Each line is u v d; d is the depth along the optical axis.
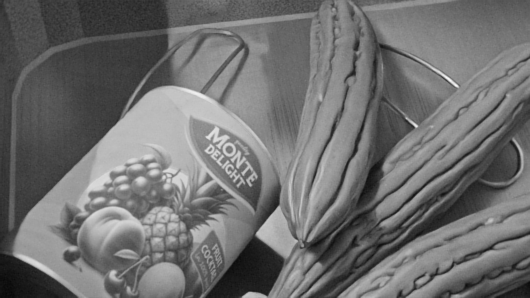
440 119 0.455
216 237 0.398
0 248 0.376
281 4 0.553
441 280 0.400
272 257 0.453
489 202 0.472
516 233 0.414
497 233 0.412
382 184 0.437
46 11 0.528
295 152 0.429
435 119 0.456
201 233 0.391
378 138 0.500
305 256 0.418
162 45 0.548
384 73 0.530
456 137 0.447
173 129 0.404
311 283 0.412
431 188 0.439
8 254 0.369
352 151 0.424
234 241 0.409
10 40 0.514
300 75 0.530
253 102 0.518
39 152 0.498
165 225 0.382
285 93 0.522
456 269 0.403
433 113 0.466
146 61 0.540
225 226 0.401
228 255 0.409
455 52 0.540
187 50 0.545
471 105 0.459
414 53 0.540
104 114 0.514
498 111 0.454
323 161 0.413
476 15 0.559
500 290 0.419
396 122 0.507
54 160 0.494
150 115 0.412
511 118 0.456
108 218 0.376
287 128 0.505
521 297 0.436
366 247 0.423
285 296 0.411
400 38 0.548
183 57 0.541
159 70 0.535
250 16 0.556
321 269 0.414
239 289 0.443
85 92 0.525
